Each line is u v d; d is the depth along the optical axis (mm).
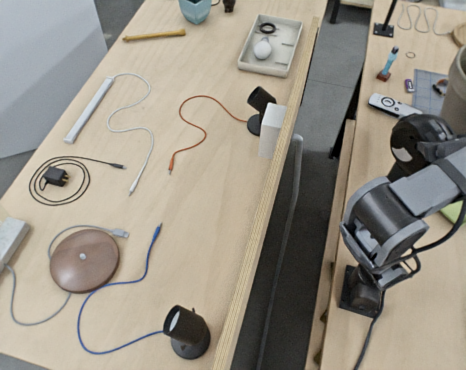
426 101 1169
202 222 934
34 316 808
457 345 784
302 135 2228
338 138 2024
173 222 934
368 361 766
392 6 1279
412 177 489
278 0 1460
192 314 701
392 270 680
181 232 919
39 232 916
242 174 1014
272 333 1623
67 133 1086
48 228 922
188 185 993
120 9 2898
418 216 470
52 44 1726
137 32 1343
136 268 868
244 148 1062
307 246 1844
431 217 948
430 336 794
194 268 870
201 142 1073
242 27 1365
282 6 1438
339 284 852
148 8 1423
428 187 478
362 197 490
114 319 806
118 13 2870
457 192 477
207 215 945
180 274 862
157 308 820
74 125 1086
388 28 1361
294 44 1310
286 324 1644
